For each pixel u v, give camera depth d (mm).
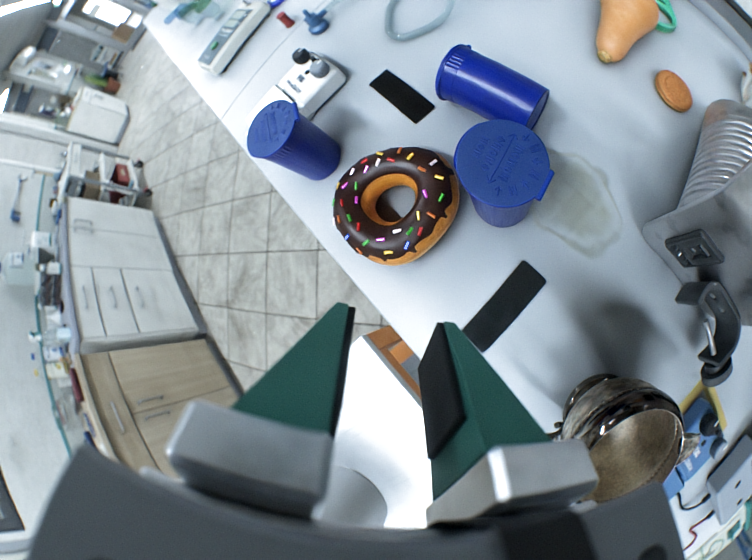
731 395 100
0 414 497
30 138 1637
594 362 179
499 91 173
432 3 241
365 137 269
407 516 349
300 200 298
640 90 154
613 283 176
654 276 159
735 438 81
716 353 97
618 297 173
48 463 608
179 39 514
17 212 1146
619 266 174
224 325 1628
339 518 302
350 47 283
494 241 219
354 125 275
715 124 82
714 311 110
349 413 396
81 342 930
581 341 185
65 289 992
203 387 1329
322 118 292
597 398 130
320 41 302
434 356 76
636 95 157
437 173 205
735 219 59
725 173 73
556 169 197
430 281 240
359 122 273
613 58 153
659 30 125
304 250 1394
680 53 118
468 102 198
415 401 358
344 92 282
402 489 356
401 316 249
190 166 1888
